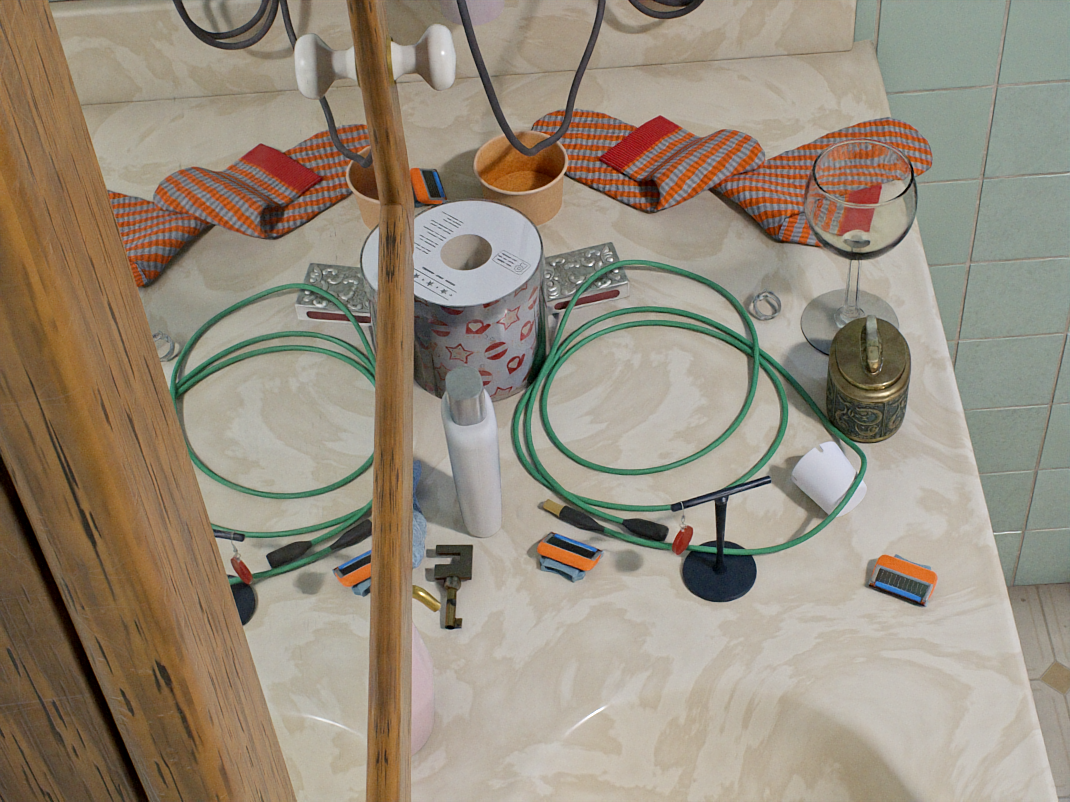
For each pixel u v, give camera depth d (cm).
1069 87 171.4
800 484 132.5
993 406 204.0
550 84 165.0
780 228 149.9
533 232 138.0
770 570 130.2
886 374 133.4
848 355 134.8
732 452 137.1
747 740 126.7
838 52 165.7
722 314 146.1
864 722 122.0
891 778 120.4
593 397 141.3
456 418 124.2
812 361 142.4
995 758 119.8
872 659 125.1
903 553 130.5
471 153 159.7
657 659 126.0
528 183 156.0
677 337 144.8
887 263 148.7
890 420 135.4
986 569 129.2
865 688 123.7
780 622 127.4
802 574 129.8
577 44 163.6
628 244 151.6
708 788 128.4
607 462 137.1
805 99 161.9
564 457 137.7
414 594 110.5
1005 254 186.9
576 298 145.4
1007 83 170.8
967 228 184.0
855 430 136.2
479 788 120.4
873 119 159.3
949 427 137.5
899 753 120.4
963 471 134.8
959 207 181.9
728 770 127.9
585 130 160.1
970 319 193.7
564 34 162.8
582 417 140.0
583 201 155.1
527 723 123.3
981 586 128.4
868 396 133.1
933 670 124.3
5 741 38.1
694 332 145.0
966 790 118.5
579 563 129.8
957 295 191.0
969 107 172.6
